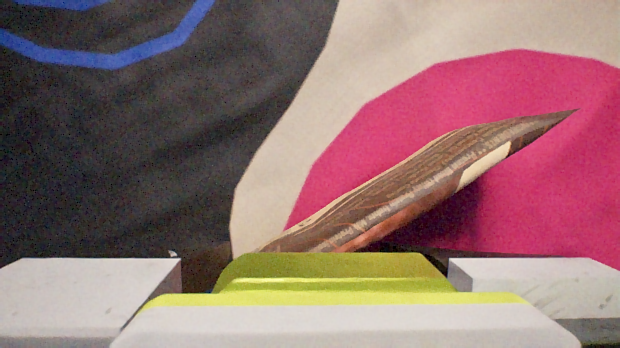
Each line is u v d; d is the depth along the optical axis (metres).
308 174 0.169
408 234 0.172
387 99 0.166
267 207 0.170
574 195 0.172
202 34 0.162
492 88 0.166
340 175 0.169
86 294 0.060
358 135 0.167
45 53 0.162
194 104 0.165
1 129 0.165
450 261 0.080
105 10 0.161
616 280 0.071
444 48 0.164
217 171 0.168
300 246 0.119
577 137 0.169
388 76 0.165
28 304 0.056
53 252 0.170
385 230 0.112
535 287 0.070
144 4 0.161
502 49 0.165
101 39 0.162
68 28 0.161
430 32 0.164
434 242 0.173
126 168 0.167
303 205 0.170
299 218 0.171
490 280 0.070
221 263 0.123
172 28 0.162
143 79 0.164
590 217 0.173
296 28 0.163
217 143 0.167
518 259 0.080
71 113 0.164
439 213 0.171
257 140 0.167
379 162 0.169
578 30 0.165
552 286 0.071
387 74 0.165
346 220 0.117
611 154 0.170
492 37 0.164
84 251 0.170
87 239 0.170
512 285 0.070
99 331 0.050
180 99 0.165
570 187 0.171
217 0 0.161
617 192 0.172
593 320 0.071
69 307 0.055
